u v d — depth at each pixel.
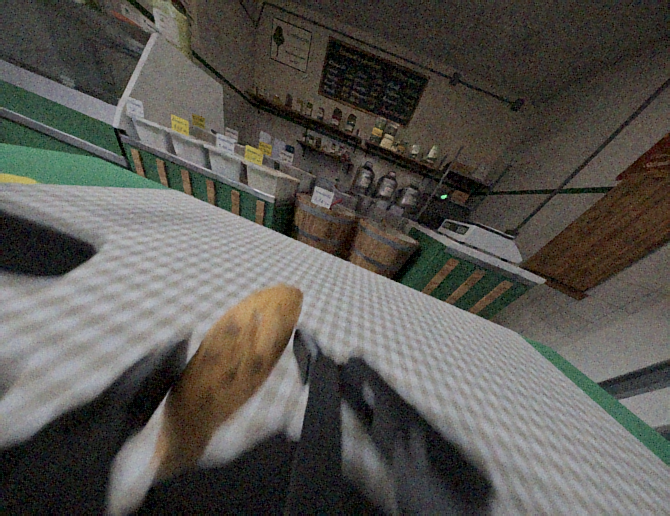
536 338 1.125
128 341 0.153
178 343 0.073
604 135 1.203
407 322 0.346
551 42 1.343
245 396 0.075
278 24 1.976
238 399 0.072
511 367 0.338
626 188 0.973
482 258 0.644
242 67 2.059
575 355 0.940
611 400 0.367
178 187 0.774
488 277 0.684
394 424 0.054
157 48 0.712
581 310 0.983
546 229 1.321
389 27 1.725
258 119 2.501
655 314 0.766
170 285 0.221
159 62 0.733
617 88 1.238
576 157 1.318
